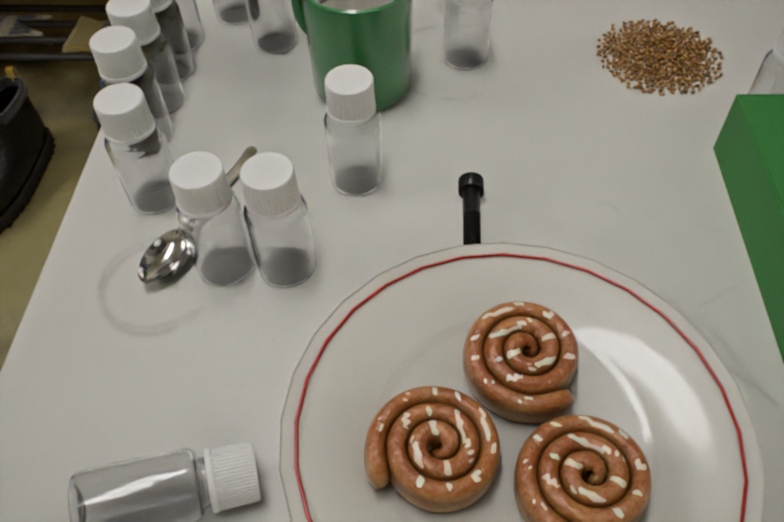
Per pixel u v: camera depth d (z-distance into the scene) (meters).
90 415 0.417
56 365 0.437
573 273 0.452
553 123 0.557
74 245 0.493
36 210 1.504
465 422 0.379
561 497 0.353
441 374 0.423
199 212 0.416
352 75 0.459
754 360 0.429
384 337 0.432
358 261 0.480
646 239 0.486
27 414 0.418
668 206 0.504
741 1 0.649
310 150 0.545
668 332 0.425
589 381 0.419
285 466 0.378
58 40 1.616
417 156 0.538
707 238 0.486
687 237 0.487
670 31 0.624
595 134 0.549
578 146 0.541
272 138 0.553
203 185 0.403
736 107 0.497
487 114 0.565
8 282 1.393
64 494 0.389
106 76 0.494
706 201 0.506
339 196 0.516
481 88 0.584
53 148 1.612
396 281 0.448
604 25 0.631
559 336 0.411
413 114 0.567
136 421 0.414
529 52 0.611
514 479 0.371
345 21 0.497
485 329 0.413
